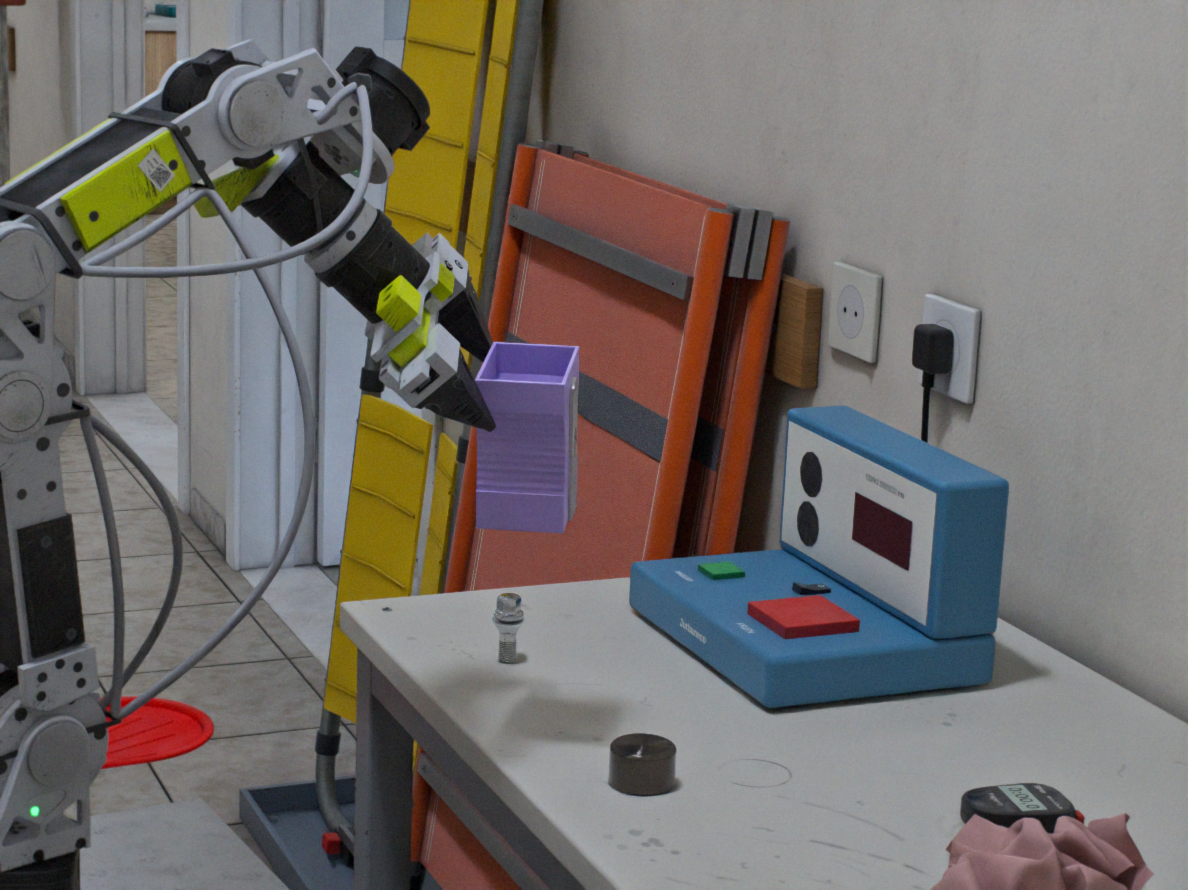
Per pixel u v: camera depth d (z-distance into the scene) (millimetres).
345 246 1522
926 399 2051
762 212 2261
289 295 4384
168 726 2620
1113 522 1848
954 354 2035
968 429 2038
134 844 1674
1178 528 1771
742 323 2315
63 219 1384
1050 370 1916
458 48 3019
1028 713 1763
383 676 1896
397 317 1503
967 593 1779
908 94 2098
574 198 2597
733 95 2421
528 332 2688
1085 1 1841
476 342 1637
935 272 2073
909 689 1780
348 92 1486
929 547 1771
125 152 1407
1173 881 1476
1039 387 1933
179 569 1534
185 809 1739
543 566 2596
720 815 1549
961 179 2025
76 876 1507
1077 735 1722
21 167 6535
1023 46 1925
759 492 2419
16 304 1367
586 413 2519
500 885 2637
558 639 1886
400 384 1497
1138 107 1786
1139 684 1829
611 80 2709
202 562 4529
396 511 3161
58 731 1446
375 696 1920
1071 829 1417
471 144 3156
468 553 2797
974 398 2026
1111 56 1814
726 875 1457
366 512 3222
